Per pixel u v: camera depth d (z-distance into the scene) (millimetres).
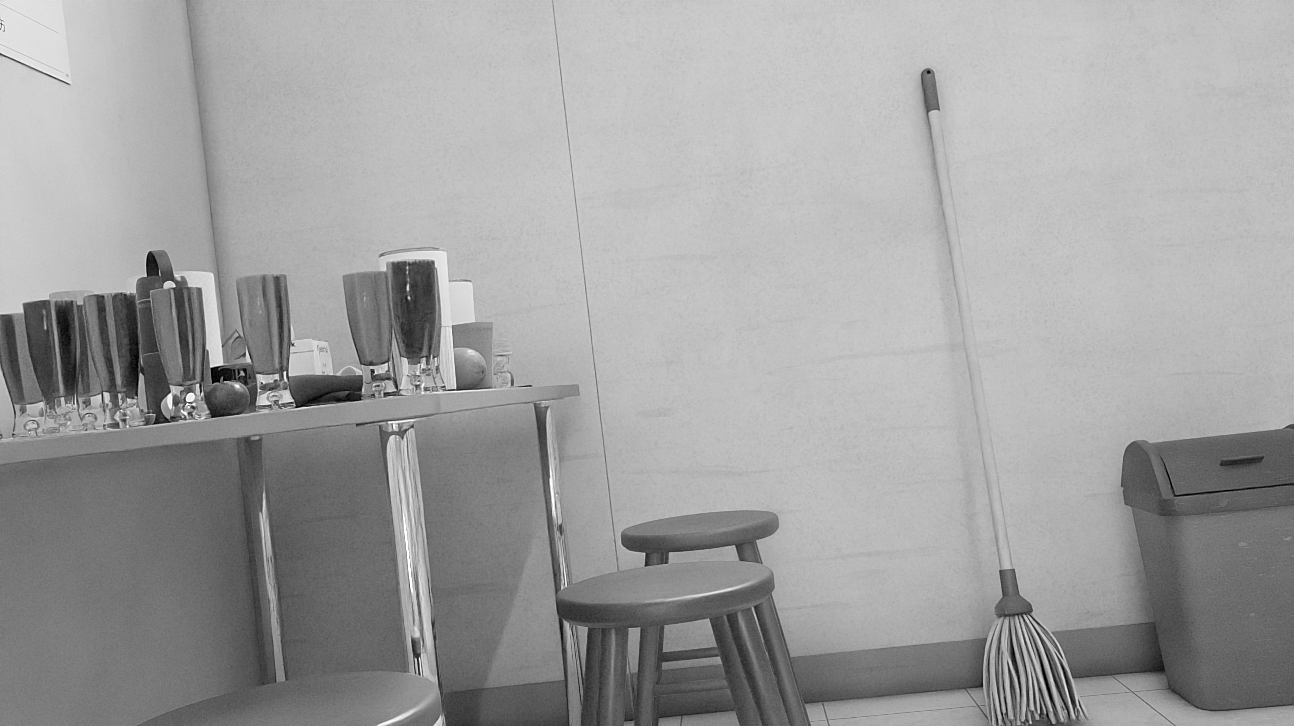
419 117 2576
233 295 2598
